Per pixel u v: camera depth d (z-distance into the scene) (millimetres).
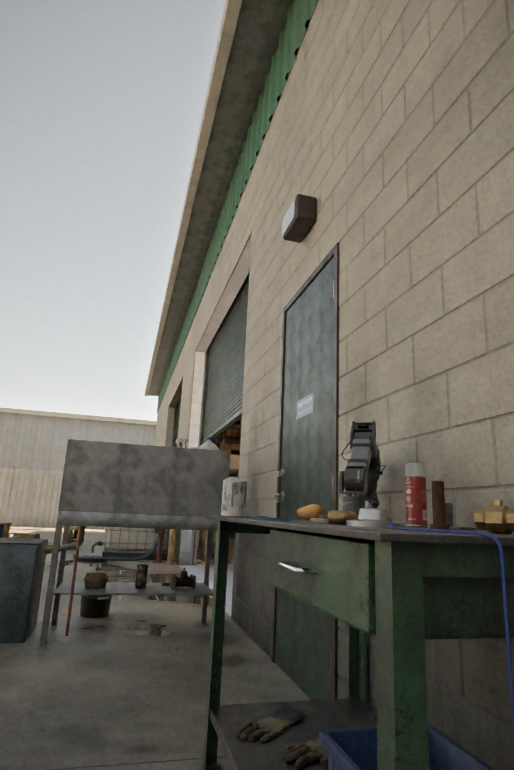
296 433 3151
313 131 3489
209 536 4238
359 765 1177
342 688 2190
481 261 1584
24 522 17818
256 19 4654
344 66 3014
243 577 4055
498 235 1520
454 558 749
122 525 3536
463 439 1577
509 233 1474
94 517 3499
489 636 784
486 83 1657
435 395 1750
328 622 2398
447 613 770
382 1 2565
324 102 3317
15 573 3347
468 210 1679
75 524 3457
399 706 671
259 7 4543
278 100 4670
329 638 2368
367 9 2752
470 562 754
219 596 1938
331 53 3282
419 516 1569
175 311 11588
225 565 1970
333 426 2561
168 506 3648
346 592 824
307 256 3318
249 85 5376
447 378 1697
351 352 2474
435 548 744
